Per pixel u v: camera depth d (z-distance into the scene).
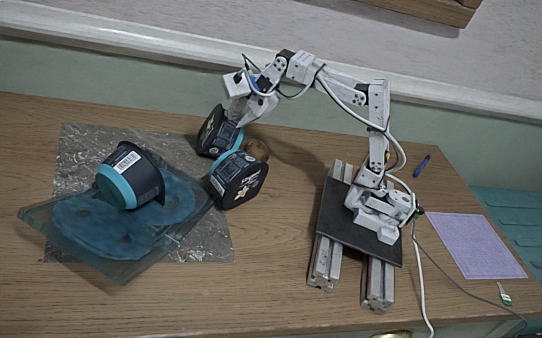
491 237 1.000
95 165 0.777
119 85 0.893
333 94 0.674
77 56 0.832
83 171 0.758
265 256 0.752
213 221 0.770
